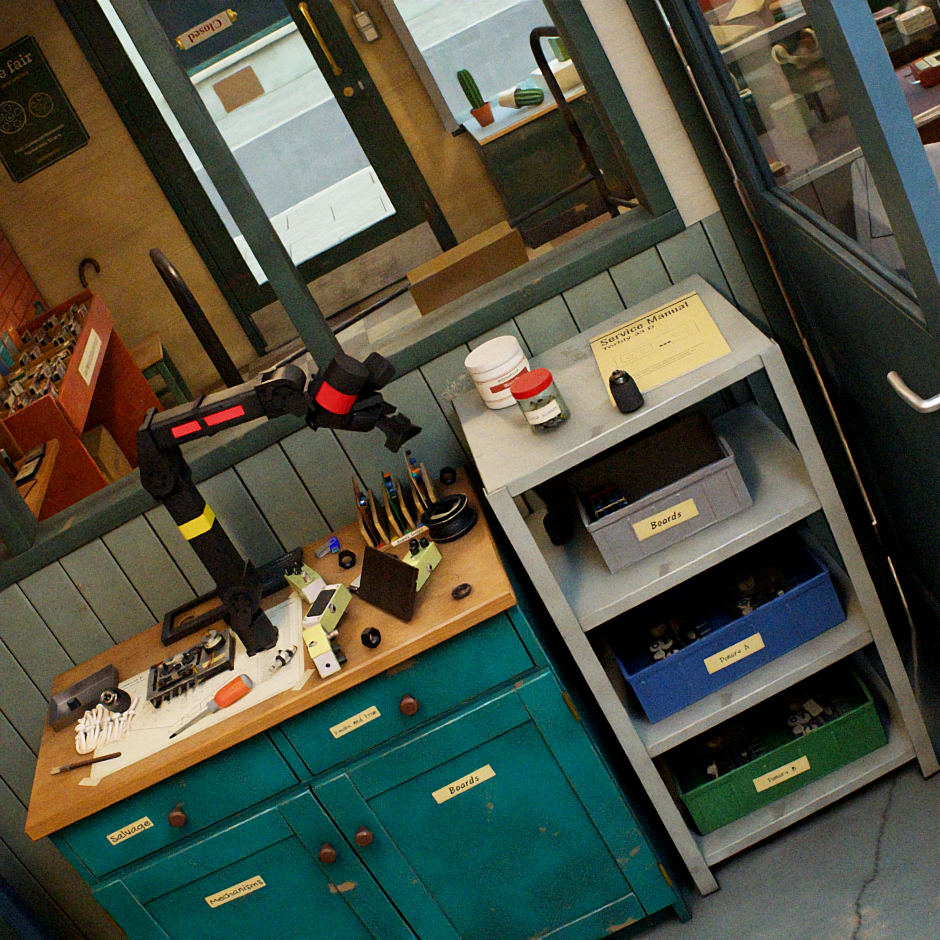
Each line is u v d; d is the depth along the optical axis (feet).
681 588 9.109
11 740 9.269
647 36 7.992
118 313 21.854
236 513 8.854
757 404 8.854
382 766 7.692
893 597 9.750
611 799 7.999
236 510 8.846
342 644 7.648
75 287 21.590
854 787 8.520
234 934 8.051
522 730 7.746
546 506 9.005
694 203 8.472
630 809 8.138
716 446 8.429
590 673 7.880
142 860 7.819
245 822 7.720
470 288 9.267
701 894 8.681
